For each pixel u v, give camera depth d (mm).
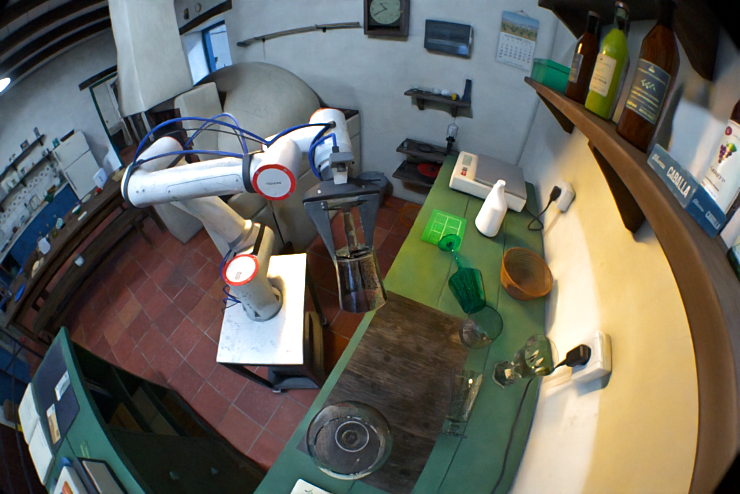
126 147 4889
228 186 401
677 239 60
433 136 1761
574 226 556
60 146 1350
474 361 502
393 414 434
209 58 2287
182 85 867
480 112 1436
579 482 148
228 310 790
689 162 112
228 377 1243
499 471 316
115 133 4510
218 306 1578
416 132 1805
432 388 468
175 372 1213
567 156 677
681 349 99
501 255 719
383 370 501
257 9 1375
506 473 309
